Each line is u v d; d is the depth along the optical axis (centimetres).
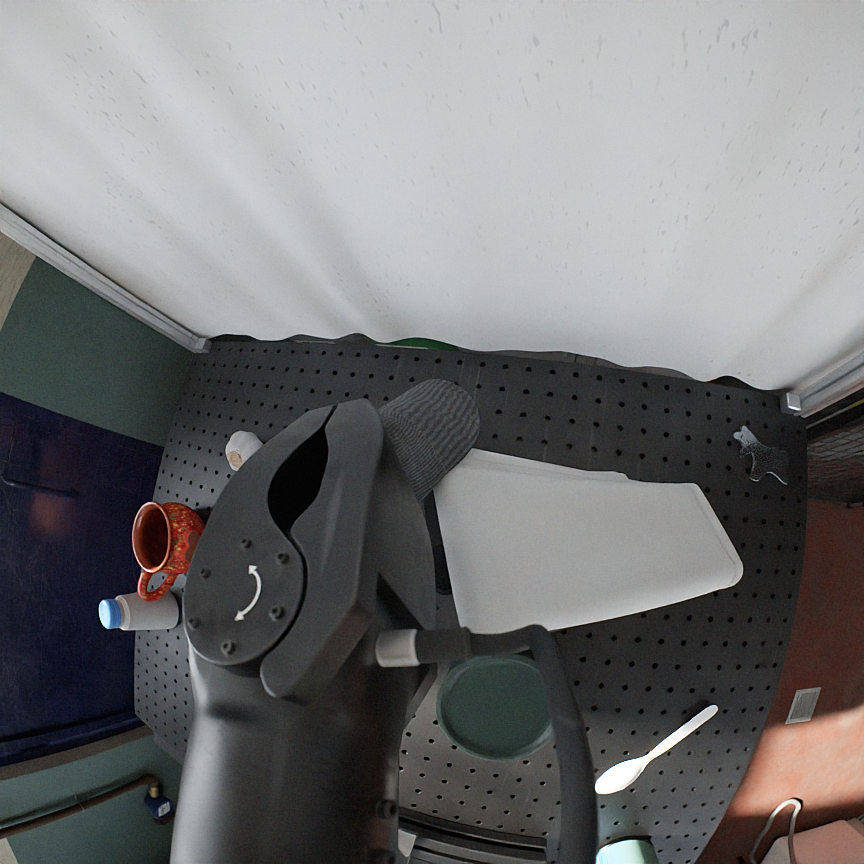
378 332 40.5
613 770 23.9
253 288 35.8
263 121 15.5
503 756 17.8
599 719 26.5
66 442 55.7
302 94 13.8
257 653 7.1
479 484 21.7
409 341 95.5
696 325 25.8
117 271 32.8
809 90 6.0
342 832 5.0
